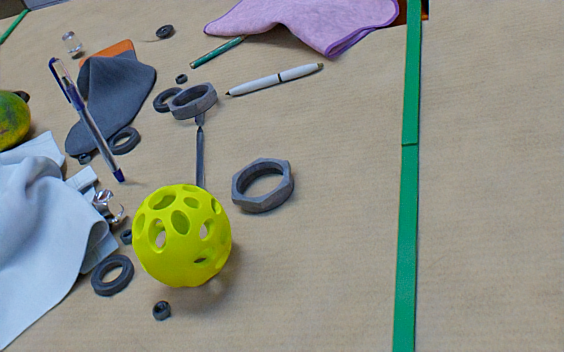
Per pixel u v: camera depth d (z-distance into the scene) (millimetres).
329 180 623
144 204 576
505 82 636
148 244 556
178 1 1073
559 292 454
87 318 603
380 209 572
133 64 903
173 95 850
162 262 551
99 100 895
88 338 584
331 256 552
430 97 660
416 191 567
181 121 796
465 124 612
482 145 584
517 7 720
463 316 467
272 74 801
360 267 533
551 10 694
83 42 1090
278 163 646
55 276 658
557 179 526
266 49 851
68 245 665
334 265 544
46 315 626
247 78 815
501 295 468
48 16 1246
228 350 519
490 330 451
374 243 546
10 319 636
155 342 552
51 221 709
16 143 895
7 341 616
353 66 750
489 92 633
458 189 556
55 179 742
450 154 590
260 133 719
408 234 535
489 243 505
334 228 575
